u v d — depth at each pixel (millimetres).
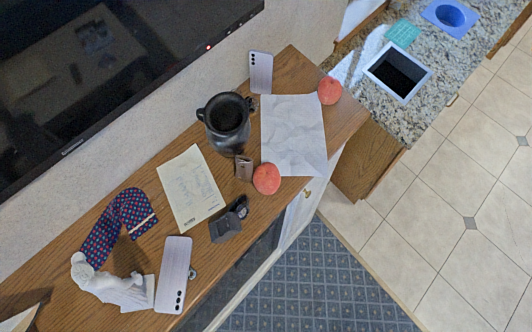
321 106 1003
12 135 488
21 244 753
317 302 1687
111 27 502
